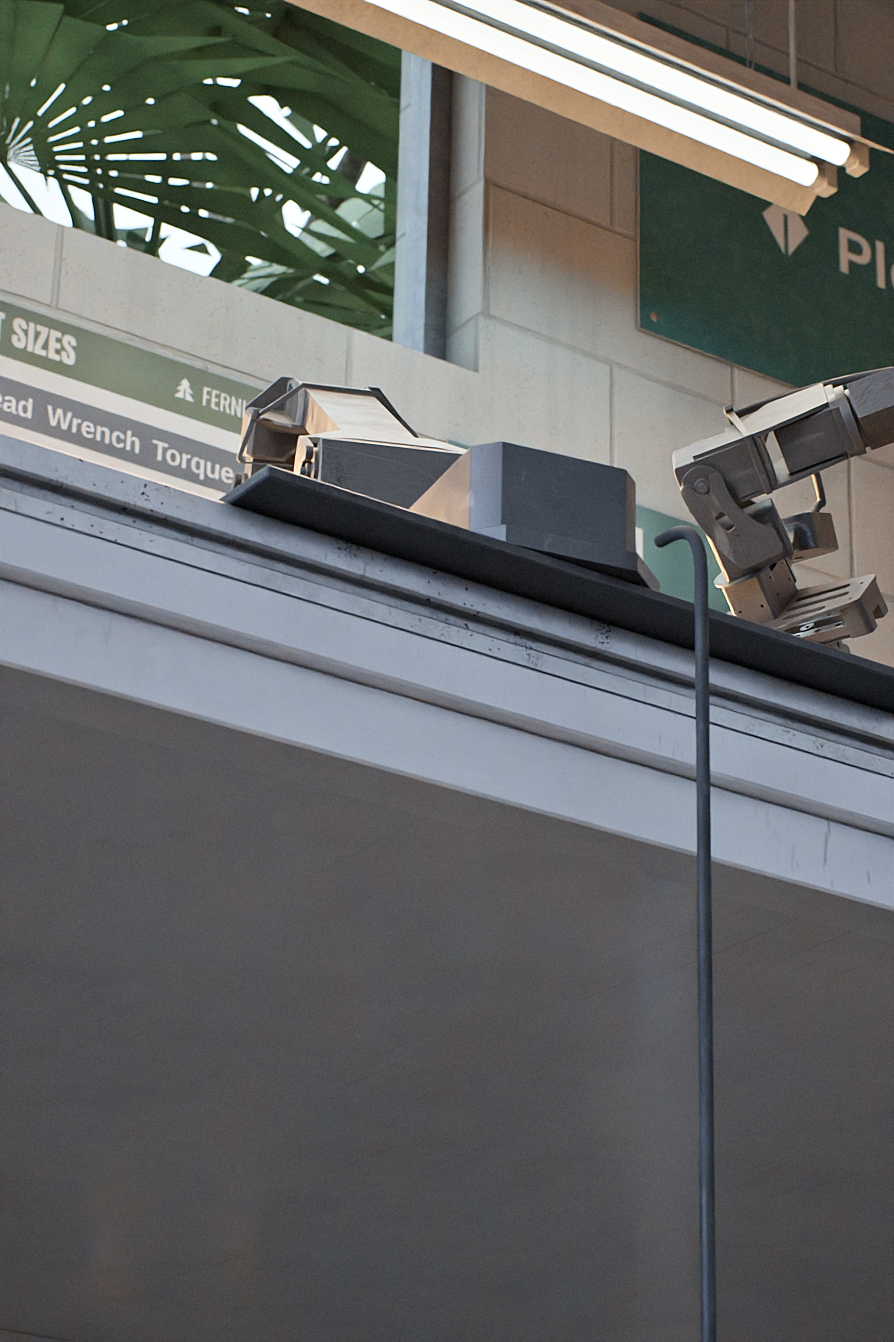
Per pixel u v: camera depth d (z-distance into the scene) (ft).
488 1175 7.042
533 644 4.991
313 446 5.580
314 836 5.293
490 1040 6.215
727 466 7.088
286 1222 7.417
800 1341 8.354
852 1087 6.435
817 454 7.101
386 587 4.844
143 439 12.981
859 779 5.197
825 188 14.090
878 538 15.228
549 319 14.479
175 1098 6.586
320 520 4.772
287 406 6.599
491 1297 8.004
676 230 15.094
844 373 15.431
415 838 5.292
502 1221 7.374
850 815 5.168
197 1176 7.093
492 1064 6.347
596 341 14.600
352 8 13.067
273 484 4.674
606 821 4.920
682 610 5.021
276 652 4.660
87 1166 7.039
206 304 13.405
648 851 4.989
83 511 4.582
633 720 4.970
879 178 16.026
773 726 5.185
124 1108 6.654
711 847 5.021
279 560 4.771
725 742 5.061
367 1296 8.019
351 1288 7.951
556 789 4.885
